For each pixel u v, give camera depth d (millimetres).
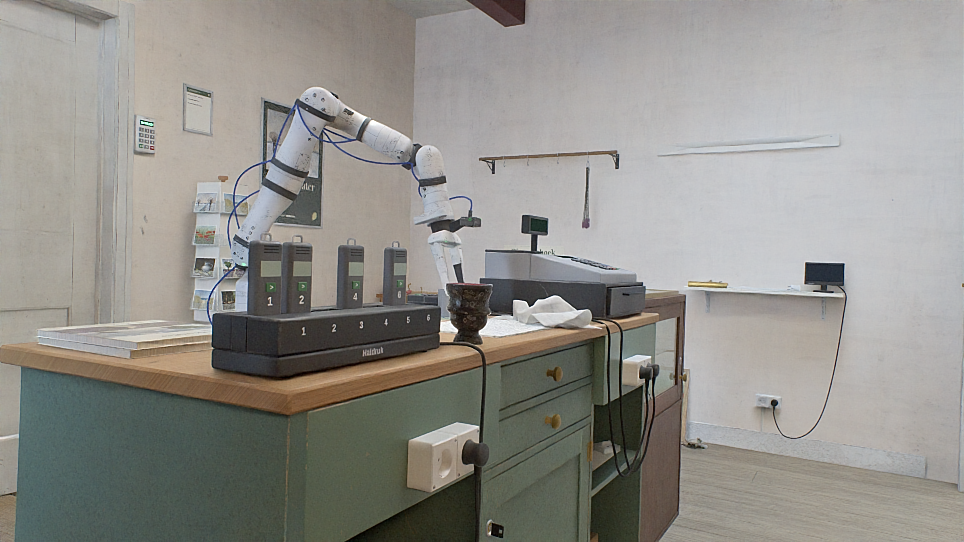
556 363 1513
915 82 3646
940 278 3591
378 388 901
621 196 4421
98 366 934
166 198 3418
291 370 830
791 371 3931
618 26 4433
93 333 1033
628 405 2155
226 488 854
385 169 4952
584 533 1710
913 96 3650
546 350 1461
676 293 2859
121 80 3185
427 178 1763
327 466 821
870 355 3742
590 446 1721
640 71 4361
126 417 952
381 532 1320
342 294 1003
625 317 1950
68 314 3141
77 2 3014
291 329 827
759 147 3995
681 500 3118
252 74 3861
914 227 3645
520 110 4781
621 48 4423
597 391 1717
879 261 3721
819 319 3861
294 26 4129
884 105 3713
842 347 3806
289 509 802
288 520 802
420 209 5200
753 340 4029
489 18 4903
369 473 892
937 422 3599
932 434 3610
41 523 1050
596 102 4505
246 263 1779
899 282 3677
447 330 1405
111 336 1004
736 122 4077
